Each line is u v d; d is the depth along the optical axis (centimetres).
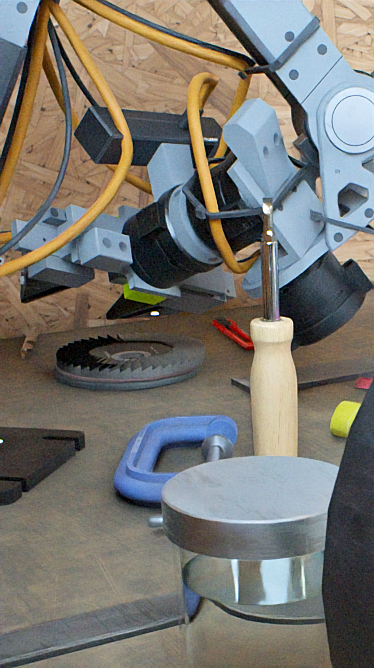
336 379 110.3
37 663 63.8
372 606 29.3
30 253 87.6
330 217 88.6
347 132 86.7
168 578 73.1
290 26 84.1
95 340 119.0
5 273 86.6
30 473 86.6
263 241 82.9
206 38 128.4
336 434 96.0
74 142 124.7
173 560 75.5
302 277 90.6
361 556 29.5
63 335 127.4
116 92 125.4
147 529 80.0
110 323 131.9
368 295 143.5
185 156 94.0
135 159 92.0
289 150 136.5
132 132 90.2
